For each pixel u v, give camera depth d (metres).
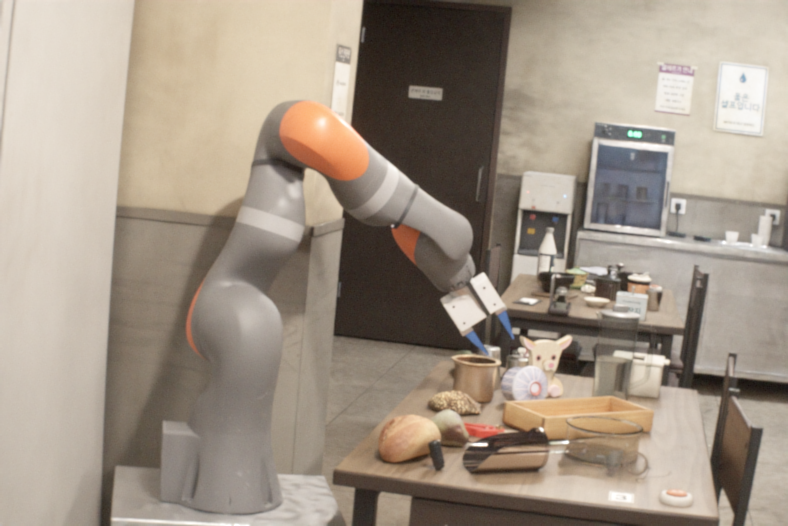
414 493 2.250
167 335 2.915
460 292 2.797
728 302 6.918
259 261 2.502
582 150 7.475
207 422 2.471
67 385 2.694
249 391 2.454
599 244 6.978
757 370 6.929
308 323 2.900
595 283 5.120
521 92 7.498
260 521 2.434
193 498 2.462
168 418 2.936
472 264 2.787
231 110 2.840
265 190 2.498
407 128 7.625
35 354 2.518
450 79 7.554
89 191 2.703
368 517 2.306
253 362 2.436
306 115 2.465
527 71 7.480
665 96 7.364
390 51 7.594
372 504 2.302
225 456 2.467
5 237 2.333
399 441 2.332
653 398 3.176
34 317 2.497
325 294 3.035
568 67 7.439
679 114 7.362
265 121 2.566
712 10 7.268
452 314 2.821
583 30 7.403
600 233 6.969
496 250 5.472
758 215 7.344
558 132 7.487
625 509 2.190
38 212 2.464
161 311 2.911
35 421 2.545
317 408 3.082
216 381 2.454
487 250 5.276
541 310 4.609
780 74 7.242
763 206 7.330
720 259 6.902
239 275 2.520
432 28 7.540
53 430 2.639
